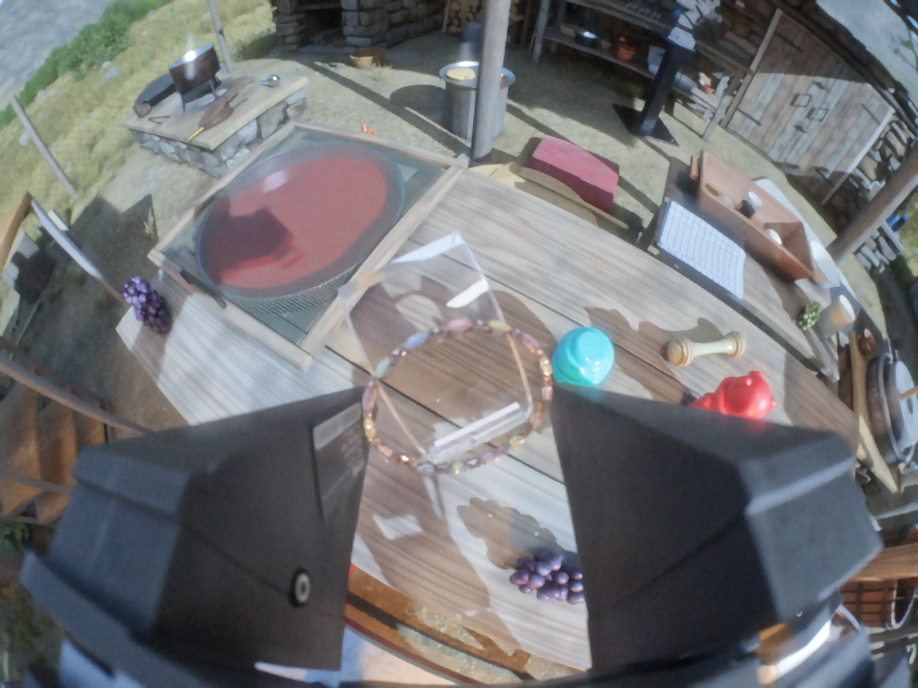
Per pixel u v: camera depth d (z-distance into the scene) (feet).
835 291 5.338
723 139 7.522
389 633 2.876
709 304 1.785
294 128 2.068
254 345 1.552
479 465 0.411
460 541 1.254
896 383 1.972
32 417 1.937
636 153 6.349
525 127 6.382
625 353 1.620
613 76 8.412
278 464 0.170
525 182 4.586
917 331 5.439
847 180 5.715
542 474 1.379
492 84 4.216
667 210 2.912
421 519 1.285
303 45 8.632
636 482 0.177
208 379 1.466
